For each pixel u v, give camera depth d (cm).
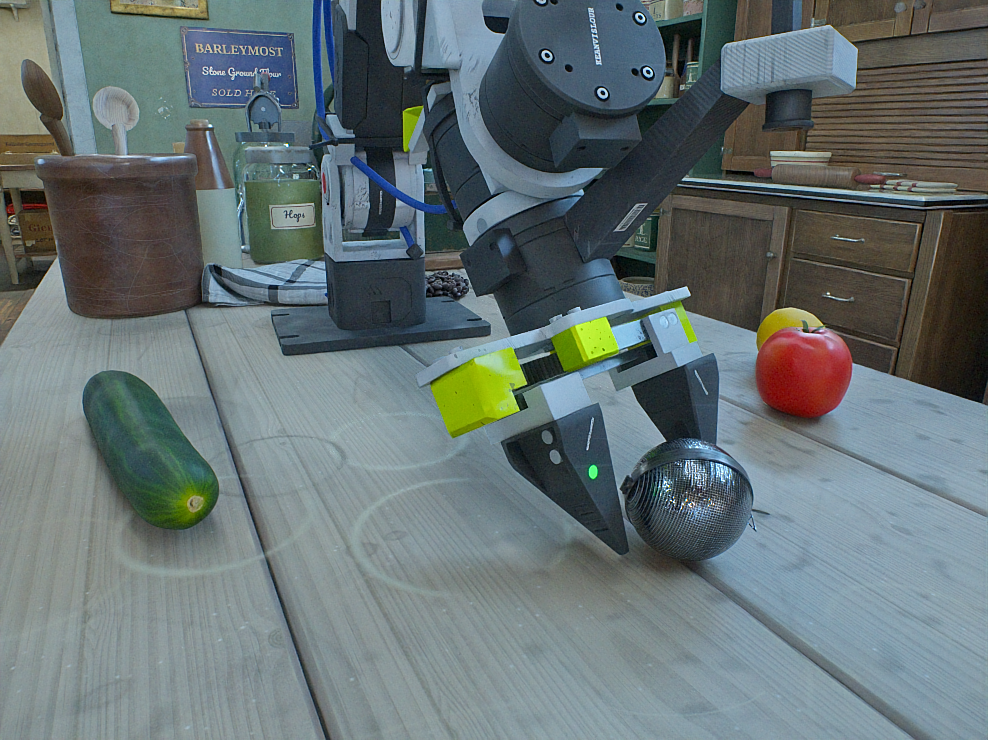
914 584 26.8
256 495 33.3
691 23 265.8
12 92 648.4
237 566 27.7
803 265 200.9
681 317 35.1
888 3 196.2
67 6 308.3
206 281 70.4
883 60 201.5
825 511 32.2
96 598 25.6
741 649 23.3
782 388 41.5
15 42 638.0
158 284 66.3
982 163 182.1
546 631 24.2
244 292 71.2
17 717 20.1
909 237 171.2
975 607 25.4
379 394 46.7
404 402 45.3
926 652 23.2
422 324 60.6
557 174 26.6
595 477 26.0
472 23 26.8
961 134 185.8
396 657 22.9
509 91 23.7
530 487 34.3
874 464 37.1
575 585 26.7
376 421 42.2
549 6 22.5
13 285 463.8
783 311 50.5
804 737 19.8
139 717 20.3
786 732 20.0
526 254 28.5
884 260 178.1
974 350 191.0
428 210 49.9
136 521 30.9
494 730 20.0
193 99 344.4
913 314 175.0
